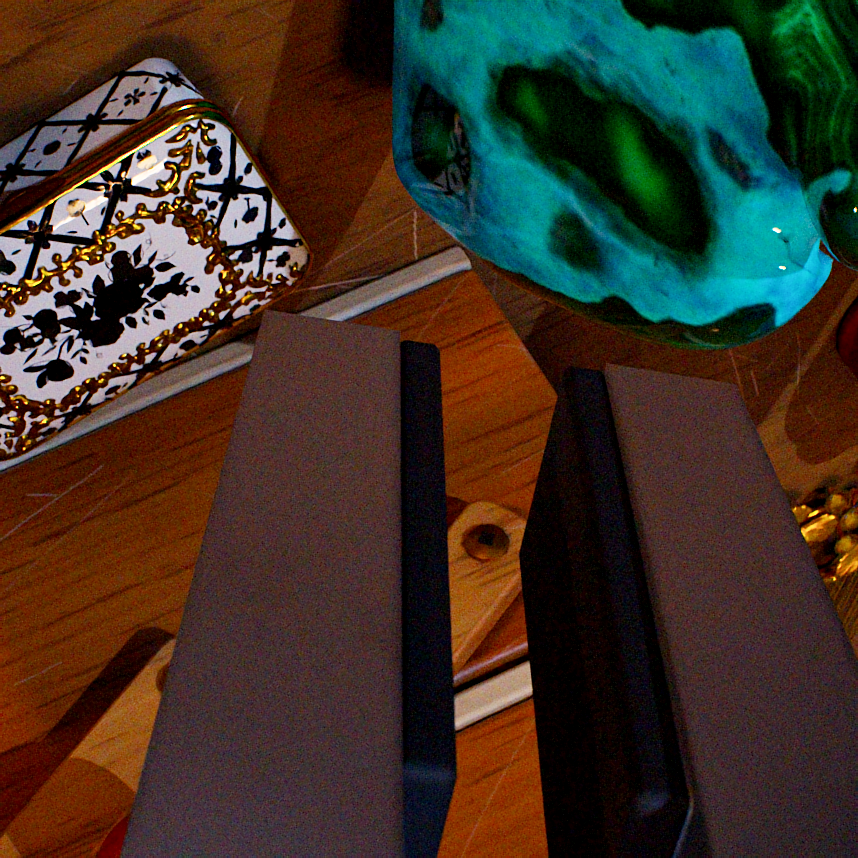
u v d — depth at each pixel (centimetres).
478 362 32.9
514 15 24.8
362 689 6.4
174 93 27.6
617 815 6.5
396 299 34.0
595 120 23.9
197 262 28.6
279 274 29.8
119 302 28.4
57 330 28.3
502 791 28.0
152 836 5.5
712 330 23.1
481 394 32.5
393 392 8.4
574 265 24.6
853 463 46.7
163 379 33.6
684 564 7.5
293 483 7.5
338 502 7.5
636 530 7.8
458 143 26.2
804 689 6.9
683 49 22.1
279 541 7.1
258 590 6.8
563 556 8.3
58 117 28.3
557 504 8.6
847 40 20.8
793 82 20.7
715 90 21.8
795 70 20.7
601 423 8.6
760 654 7.0
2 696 30.2
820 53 20.6
